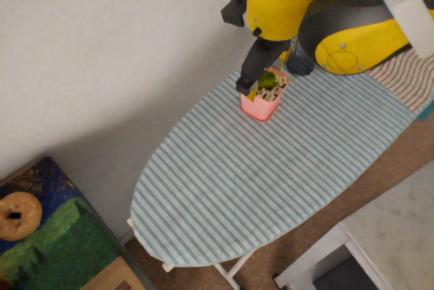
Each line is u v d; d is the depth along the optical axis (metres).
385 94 0.756
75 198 0.676
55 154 0.774
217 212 0.609
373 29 0.314
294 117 0.719
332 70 0.367
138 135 0.967
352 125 0.712
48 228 0.646
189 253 0.572
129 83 0.790
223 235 0.588
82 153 0.841
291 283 1.174
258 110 0.683
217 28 0.891
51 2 0.532
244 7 0.530
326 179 0.647
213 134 0.693
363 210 0.678
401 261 0.629
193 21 0.804
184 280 1.366
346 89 0.761
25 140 0.683
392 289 0.605
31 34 0.544
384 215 0.674
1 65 0.543
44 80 0.620
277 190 0.633
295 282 1.163
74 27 0.590
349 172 0.655
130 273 0.609
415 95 0.755
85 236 0.638
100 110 0.782
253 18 0.466
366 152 0.679
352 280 1.076
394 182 1.605
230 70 1.095
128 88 0.800
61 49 0.601
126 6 0.638
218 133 0.695
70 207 0.666
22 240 0.634
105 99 0.769
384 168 1.642
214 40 0.918
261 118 0.702
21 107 0.624
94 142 0.846
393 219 0.670
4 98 0.586
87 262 0.616
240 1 0.535
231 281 1.343
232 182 0.640
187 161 0.661
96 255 0.622
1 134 0.632
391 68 0.795
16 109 0.619
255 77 0.547
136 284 0.599
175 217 0.603
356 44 0.327
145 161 1.100
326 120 0.717
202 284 1.359
